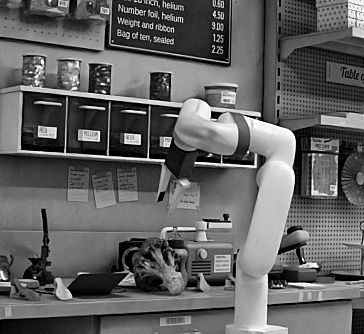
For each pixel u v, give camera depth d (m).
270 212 2.139
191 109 2.233
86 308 2.142
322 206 3.421
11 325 2.524
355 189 3.447
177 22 3.080
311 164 3.274
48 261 2.748
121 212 2.943
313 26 3.511
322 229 3.419
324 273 3.423
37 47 2.762
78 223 2.842
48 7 2.684
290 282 2.878
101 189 2.895
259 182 2.236
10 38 2.705
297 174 3.341
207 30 3.161
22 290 2.144
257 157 3.314
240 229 3.257
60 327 2.315
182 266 2.548
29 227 2.735
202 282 2.523
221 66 3.216
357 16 3.119
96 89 2.764
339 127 3.314
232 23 3.252
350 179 3.428
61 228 2.804
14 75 2.712
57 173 2.799
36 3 2.659
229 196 3.228
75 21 2.826
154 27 3.020
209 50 3.165
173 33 3.069
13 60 2.710
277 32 3.292
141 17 2.988
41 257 2.599
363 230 3.359
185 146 2.278
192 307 2.339
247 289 2.229
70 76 2.689
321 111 3.427
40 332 2.395
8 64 2.700
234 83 3.252
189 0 3.114
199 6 3.141
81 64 2.859
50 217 2.781
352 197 3.437
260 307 2.230
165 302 2.286
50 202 2.782
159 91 2.907
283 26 3.312
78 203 2.844
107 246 2.881
